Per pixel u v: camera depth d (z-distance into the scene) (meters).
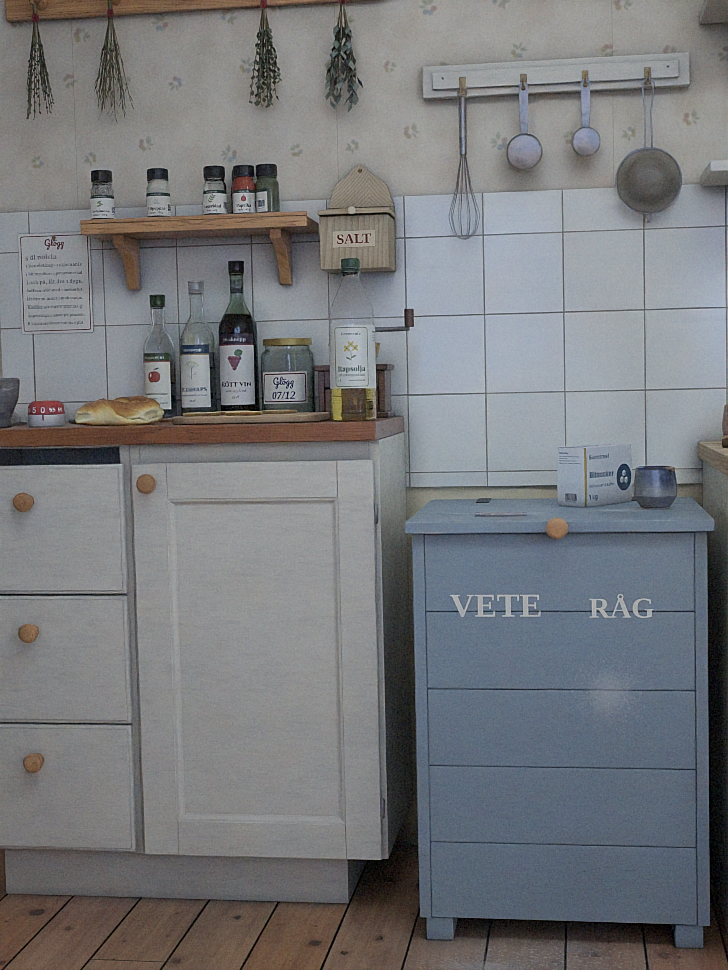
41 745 2.561
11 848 2.587
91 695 2.541
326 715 2.491
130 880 2.630
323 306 2.834
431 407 2.818
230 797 2.526
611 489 2.572
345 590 2.464
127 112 2.870
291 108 2.823
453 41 2.770
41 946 2.409
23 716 2.562
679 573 2.293
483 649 2.346
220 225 2.719
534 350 2.782
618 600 2.309
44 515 2.530
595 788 2.336
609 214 2.744
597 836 2.341
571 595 2.320
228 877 2.603
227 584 2.499
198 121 2.851
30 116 2.899
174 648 2.516
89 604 2.530
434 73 2.749
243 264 2.791
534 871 2.360
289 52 2.816
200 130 2.852
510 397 2.795
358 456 2.465
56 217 2.898
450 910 2.385
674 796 2.319
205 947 2.388
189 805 2.537
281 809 2.514
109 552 2.518
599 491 2.547
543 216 2.762
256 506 2.482
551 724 2.339
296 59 2.815
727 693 2.350
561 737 2.338
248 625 2.499
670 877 2.329
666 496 2.442
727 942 2.359
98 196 2.781
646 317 2.748
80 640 2.537
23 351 2.927
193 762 2.531
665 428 2.758
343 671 2.474
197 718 2.524
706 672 2.298
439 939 2.395
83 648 2.537
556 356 2.777
